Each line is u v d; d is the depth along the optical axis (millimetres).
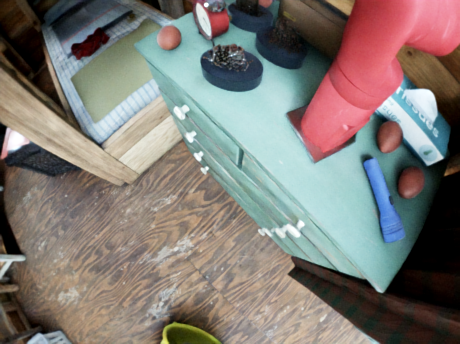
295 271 948
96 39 897
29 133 497
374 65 164
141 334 972
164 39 409
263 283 1080
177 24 491
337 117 276
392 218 304
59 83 972
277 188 412
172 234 1160
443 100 422
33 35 1288
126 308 1020
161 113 967
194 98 415
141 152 1090
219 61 386
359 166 373
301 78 431
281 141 387
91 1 1127
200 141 708
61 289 1022
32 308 942
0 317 670
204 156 873
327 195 358
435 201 377
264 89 421
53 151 640
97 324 970
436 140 314
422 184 304
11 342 543
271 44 417
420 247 351
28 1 951
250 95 416
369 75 179
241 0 426
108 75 881
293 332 983
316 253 524
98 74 889
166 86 536
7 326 621
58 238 1129
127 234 1155
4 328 633
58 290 1018
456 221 276
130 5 1079
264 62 443
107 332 958
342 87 231
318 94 294
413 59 434
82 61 927
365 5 137
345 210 349
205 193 1228
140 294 1052
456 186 347
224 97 414
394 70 178
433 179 363
